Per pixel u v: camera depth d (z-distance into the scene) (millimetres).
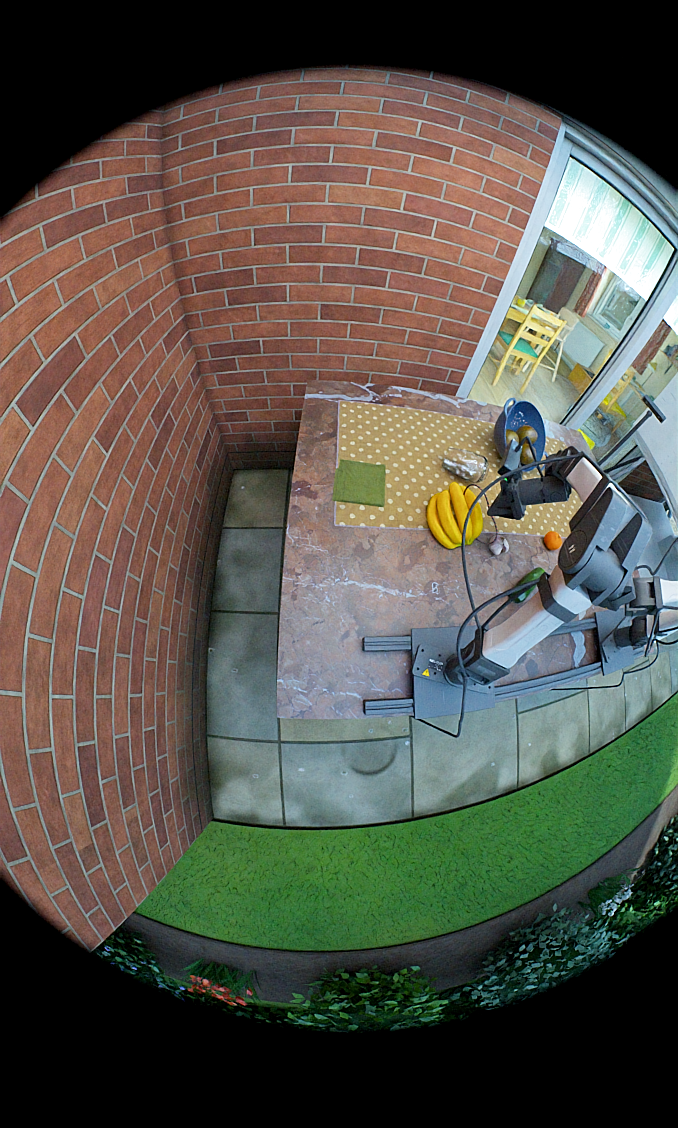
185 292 634
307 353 969
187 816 663
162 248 422
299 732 1095
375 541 712
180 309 676
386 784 1025
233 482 1566
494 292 686
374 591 660
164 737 700
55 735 275
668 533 1623
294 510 723
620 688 1264
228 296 695
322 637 606
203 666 1129
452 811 1016
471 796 1007
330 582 658
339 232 528
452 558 716
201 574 1179
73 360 321
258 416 1255
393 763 1071
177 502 937
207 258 539
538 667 617
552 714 1196
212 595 1300
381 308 798
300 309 789
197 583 1132
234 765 990
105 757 401
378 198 413
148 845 386
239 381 1055
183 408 893
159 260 443
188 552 1046
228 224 443
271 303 752
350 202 428
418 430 892
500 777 1050
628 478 1628
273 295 724
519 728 1163
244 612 1288
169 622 867
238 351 919
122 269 327
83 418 408
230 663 1182
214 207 370
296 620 614
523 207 342
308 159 269
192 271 568
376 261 629
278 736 1079
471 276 645
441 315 810
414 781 1038
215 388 1067
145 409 652
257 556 1404
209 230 444
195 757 880
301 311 797
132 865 275
